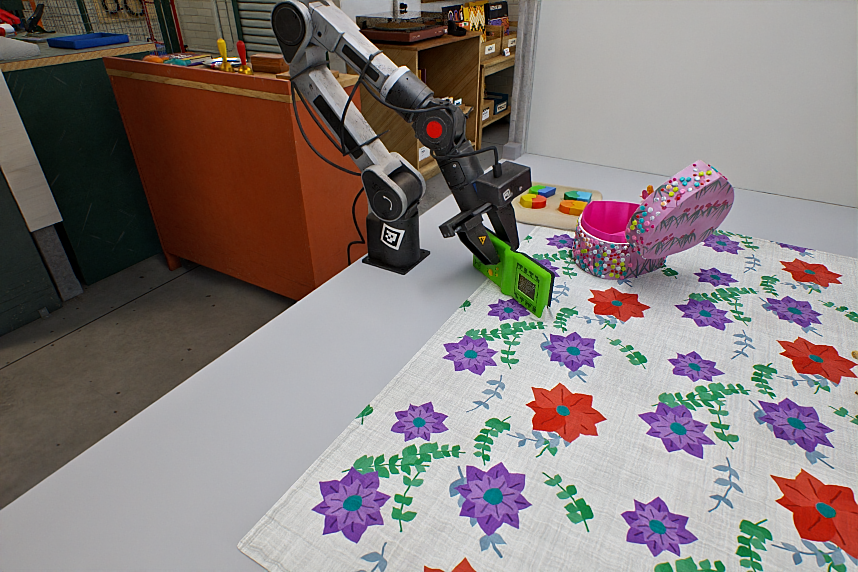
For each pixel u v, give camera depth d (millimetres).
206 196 1961
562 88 1294
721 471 536
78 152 2074
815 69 1032
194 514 498
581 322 757
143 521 492
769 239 980
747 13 1045
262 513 499
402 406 616
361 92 3067
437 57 3557
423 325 754
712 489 517
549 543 471
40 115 1928
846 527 483
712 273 872
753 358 687
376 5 3127
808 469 538
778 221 1047
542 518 492
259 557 461
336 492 517
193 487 524
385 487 522
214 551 467
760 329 741
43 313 2057
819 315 769
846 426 587
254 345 716
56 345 1907
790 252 934
